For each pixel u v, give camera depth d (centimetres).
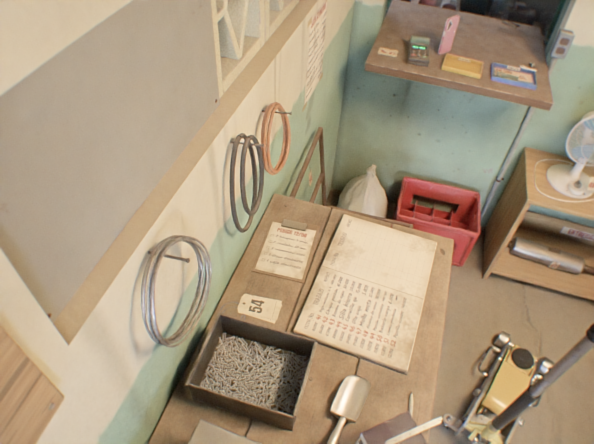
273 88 111.4
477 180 232.7
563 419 180.9
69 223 56.4
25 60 38.7
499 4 415.7
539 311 216.4
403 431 81.4
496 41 193.7
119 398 73.4
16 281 44.7
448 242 126.5
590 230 228.6
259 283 115.7
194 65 77.3
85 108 53.7
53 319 57.8
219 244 102.8
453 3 331.7
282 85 118.2
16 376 45.2
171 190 75.4
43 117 47.5
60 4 40.7
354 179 240.3
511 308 217.3
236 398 87.3
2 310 43.6
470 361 198.3
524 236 238.3
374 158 244.5
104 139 58.9
